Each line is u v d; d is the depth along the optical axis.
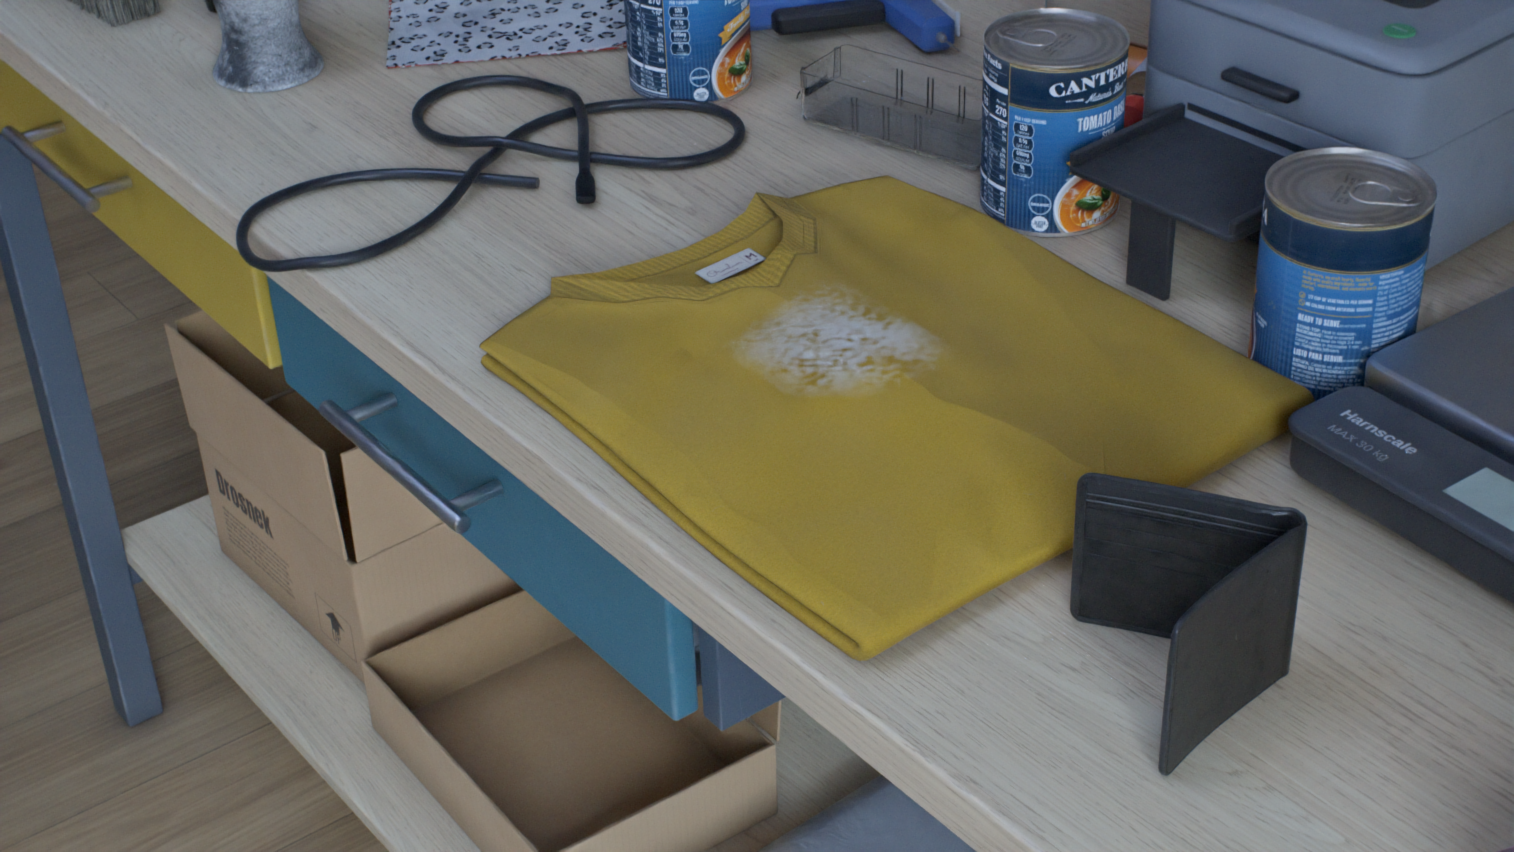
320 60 1.591
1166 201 1.248
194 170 1.462
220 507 2.204
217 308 1.631
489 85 1.555
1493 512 1.033
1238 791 0.934
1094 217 1.346
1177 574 0.999
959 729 0.973
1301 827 0.915
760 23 1.616
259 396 2.209
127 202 1.712
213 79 1.584
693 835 1.853
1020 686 0.996
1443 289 1.278
